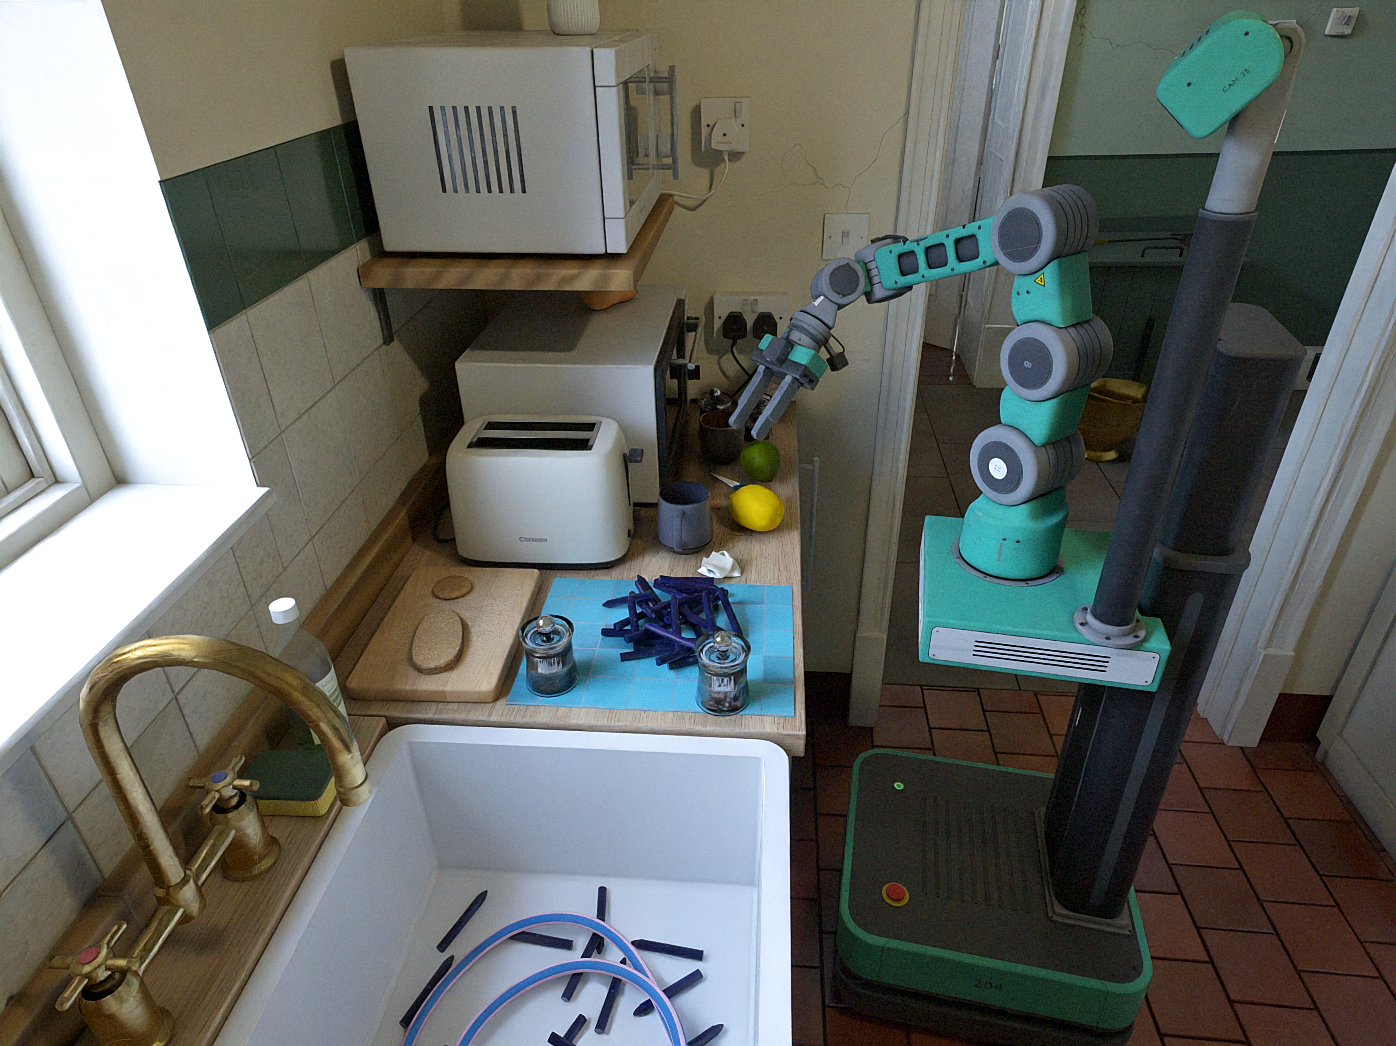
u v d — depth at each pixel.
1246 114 0.880
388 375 1.398
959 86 4.162
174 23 0.899
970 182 4.292
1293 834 2.051
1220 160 0.913
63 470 1.012
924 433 3.857
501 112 1.190
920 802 1.801
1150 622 1.223
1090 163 3.772
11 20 0.820
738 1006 1.026
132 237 0.913
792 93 1.605
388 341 1.376
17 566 0.915
